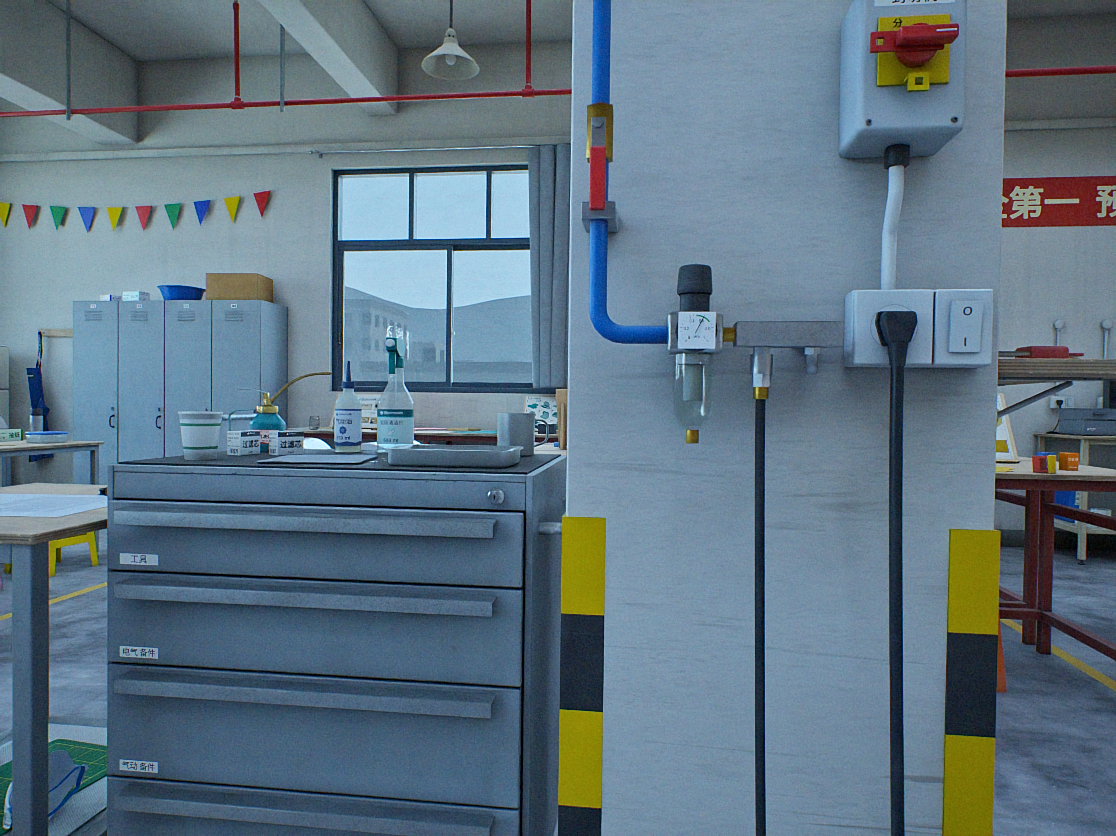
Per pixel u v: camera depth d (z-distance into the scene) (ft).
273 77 20.188
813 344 2.652
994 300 2.784
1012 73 14.572
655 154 2.933
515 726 3.819
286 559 3.961
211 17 18.258
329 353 20.152
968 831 2.818
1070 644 10.507
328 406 20.158
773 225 2.881
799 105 2.861
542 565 4.227
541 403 19.058
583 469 2.992
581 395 2.988
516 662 3.812
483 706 3.724
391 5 17.598
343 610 3.925
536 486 3.954
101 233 20.916
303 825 3.857
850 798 2.883
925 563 2.833
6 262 21.309
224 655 4.016
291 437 4.891
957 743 2.817
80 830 4.336
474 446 4.566
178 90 20.545
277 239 20.257
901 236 2.822
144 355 19.204
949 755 2.822
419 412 19.838
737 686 2.930
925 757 2.845
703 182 2.912
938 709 2.836
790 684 2.904
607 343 2.971
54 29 17.763
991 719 2.800
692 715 2.955
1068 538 17.848
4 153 21.254
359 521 3.789
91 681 8.646
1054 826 5.886
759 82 2.878
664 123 2.927
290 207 20.193
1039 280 17.831
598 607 2.981
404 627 3.884
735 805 2.940
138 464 4.167
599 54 2.742
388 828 3.799
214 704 4.028
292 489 4.012
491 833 3.845
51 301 21.151
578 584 2.990
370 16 17.755
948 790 2.824
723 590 2.930
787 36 2.862
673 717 2.964
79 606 11.768
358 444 5.241
